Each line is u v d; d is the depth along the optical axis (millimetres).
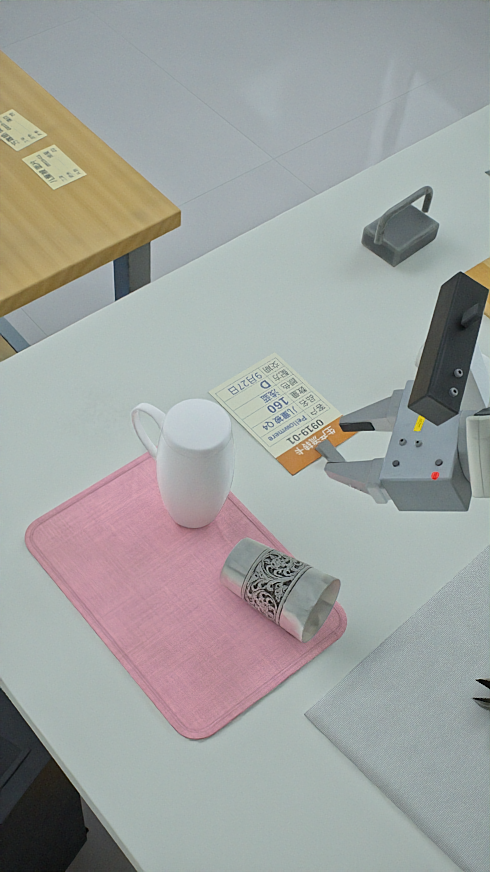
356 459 1199
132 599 1078
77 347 1273
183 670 1036
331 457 1189
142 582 1090
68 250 1439
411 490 914
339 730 1010
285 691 1032
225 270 1362
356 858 944
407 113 2961
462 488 905
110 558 1104
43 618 1064
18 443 1187
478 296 848
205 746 996
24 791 1355
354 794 977
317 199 1450
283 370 1268
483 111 1584
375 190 1468
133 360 1266
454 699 1035
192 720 1007
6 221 1465
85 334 1286
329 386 1259
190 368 1263
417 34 3187
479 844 955
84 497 1146
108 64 3019
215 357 1276
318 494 1168
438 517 1159
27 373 1246
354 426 997
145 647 1048
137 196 1509
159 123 2877
